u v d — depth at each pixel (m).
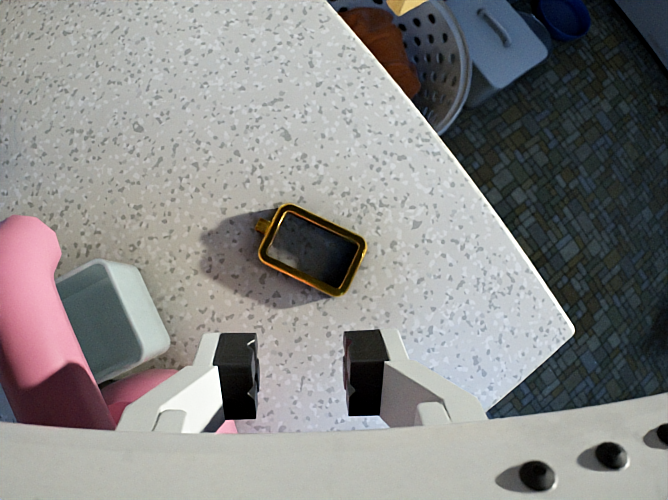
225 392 0.108
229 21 0.215
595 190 1.123
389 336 0.117
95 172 0.205
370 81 0.216
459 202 0.212
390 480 0.063
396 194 0.211
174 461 0.066
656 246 1.120
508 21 0.935
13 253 0.125
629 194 1.129
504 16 0.936
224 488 0.062
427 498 0.060
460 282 0.209
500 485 0.061
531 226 1.104
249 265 0.205
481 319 0.208
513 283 0.210
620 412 0.073
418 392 0.097
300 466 0.066
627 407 0.075
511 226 1.101
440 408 0.088
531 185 1.114
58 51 0.210
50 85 0.208
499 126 1.124
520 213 1.105
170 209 0.205
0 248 0.124
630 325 1.095
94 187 0.204
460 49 0.871
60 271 0.200
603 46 1.170
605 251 1.109
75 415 0.118
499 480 0.062
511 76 0.922
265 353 0.202
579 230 1.110
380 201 0.210
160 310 0.201
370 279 0.207
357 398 0.111
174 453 0.068
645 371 1.086
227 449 0.069
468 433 0.072
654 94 1.166
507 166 1.115
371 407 0.112
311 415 0.200
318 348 0.203
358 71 0.216
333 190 0.210
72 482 0.060
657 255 1.118
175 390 0.094
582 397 1.071
